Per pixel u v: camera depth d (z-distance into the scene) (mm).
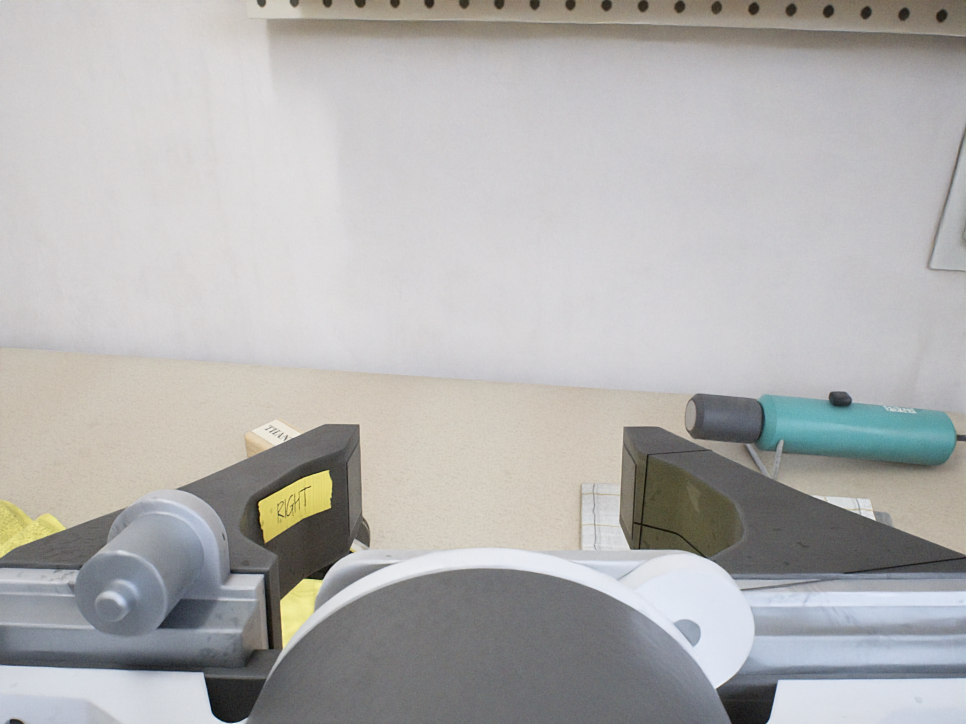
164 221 671
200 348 727
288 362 722
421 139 610
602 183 608
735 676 98
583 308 659
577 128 591
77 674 96
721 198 602
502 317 673
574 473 555
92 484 535
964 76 539
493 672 60
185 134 633
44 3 597
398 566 82
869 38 536
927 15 493
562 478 549
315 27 581
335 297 684
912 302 620
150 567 92
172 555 96
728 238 615
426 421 618
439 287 667
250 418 619
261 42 591
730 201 602
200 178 649
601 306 656
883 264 608
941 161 567
